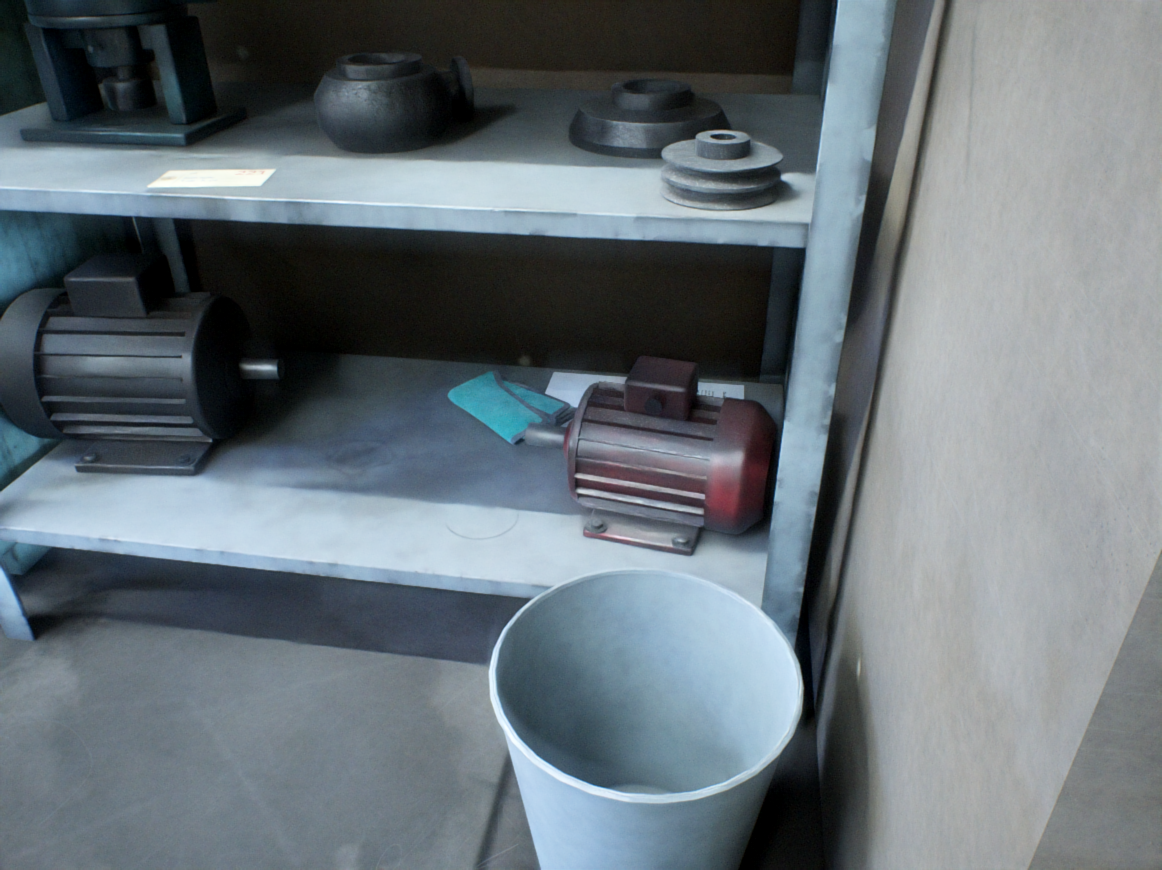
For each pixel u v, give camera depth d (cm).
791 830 81.1
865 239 84.1
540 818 65.0
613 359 124.2
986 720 38.8
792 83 99.6
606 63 104.5
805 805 83.3
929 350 54.9
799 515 75.9
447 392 117.6
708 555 88.9
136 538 92.3
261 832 81.6
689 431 85.5
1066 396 32.8
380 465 103.2
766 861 78.6
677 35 101.6
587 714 80.1
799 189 70.1
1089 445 30.5
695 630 75.9
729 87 103.5
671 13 100.6
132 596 108.6
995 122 44.7
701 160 66.3
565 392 117.1
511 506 96.2
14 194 73.4
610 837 60.4
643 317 120.2
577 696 78.7
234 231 123.9
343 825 82.1
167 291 101.1
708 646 75.7
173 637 102.7
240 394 103.9
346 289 125.6
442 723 91.8
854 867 65.1
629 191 70.1
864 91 58.1
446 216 68.0
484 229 68.0
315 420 111.9
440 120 81.1
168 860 79.3
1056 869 32.6
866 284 81.4
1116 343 29.0
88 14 78.1
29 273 107.9
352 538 91.9
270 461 104.2
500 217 67.3
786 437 72.2
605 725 81.4
